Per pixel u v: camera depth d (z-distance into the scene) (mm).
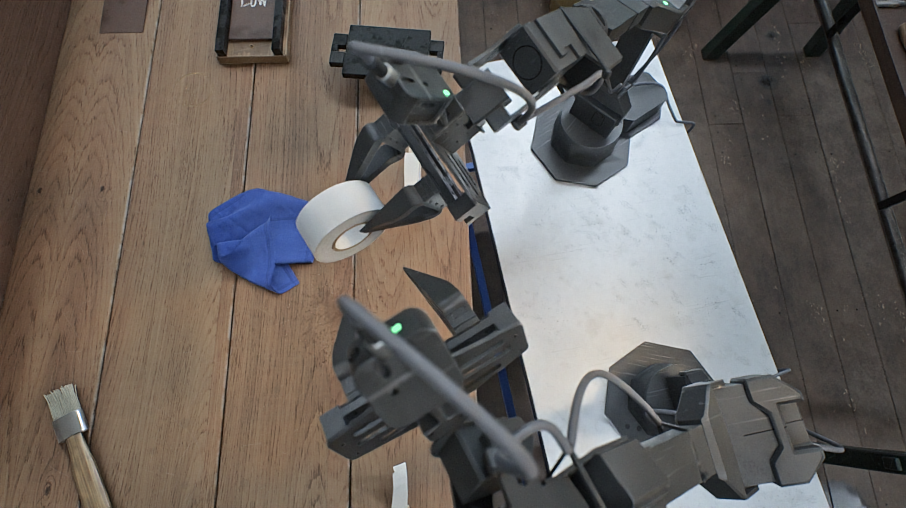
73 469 613
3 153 691
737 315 897
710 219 950
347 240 460
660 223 946
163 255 709
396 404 231
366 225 430
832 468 1450
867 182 1718
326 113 780
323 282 702
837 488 1435
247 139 766
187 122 771
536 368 863
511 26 1878
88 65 797
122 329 677
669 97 1026
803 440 436
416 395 233
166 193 736
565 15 391
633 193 962
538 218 944
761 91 1816
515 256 921
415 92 300
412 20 834
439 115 331
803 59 1860
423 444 643
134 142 759
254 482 626
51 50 783
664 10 523
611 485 274
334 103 785
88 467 613
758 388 437
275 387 660
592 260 922
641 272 917
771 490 814
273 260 695
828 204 1692
